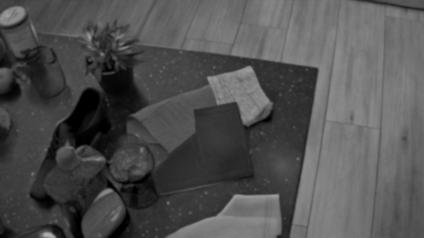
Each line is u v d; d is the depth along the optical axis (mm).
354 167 2061
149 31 2634
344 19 2593
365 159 2079
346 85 2325
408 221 1893
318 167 2075
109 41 1106
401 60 2396
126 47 1086
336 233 1893
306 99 1128
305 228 1917
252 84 1151
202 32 2600
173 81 1187
